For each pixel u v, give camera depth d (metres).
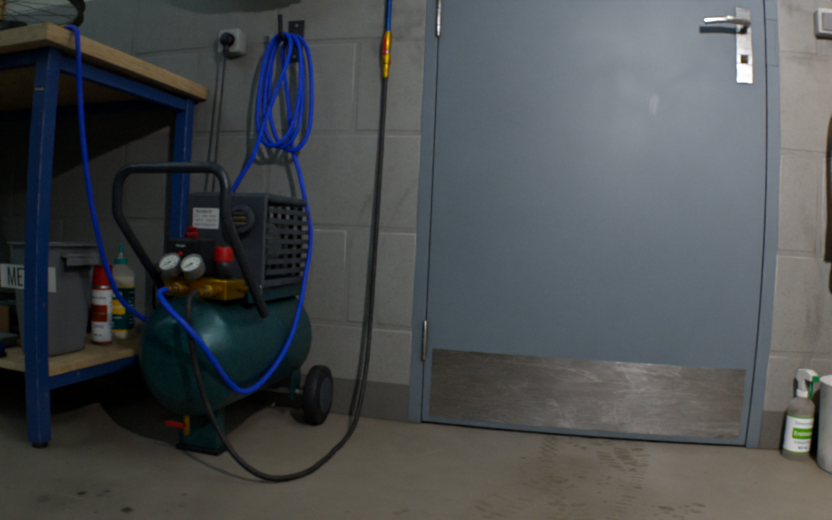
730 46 1.570
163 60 1.949
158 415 1.702
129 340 1.800
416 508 1.210
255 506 1.170
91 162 2.025
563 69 1.678
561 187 1.693
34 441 1.335
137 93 1.627
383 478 1.363
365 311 1.826
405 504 1.228
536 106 1.699
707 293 1.614
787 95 1.537
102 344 1.698
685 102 1.607
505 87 1.715
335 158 1.829
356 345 1.836
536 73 1.695
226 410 1.812
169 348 1.325
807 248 1.541
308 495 1.244
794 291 1.554
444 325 1.779
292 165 1.859
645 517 1.173
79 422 1.565
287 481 1.310
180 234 1.884
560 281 1.703
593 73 1.660
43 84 1.293
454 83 1.747
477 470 1.437
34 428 1.333
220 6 1.896
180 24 1.931
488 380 1.756
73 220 2.053
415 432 1.715
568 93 1.678
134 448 1.420
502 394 1.749
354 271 1.828
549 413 1.721
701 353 1.623
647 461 1.508
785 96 1.538
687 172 1.614
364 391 1.727
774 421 1.577
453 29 1.741
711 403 1.619
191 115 1.889
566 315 1.703
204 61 1.914
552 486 1.344
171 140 1.950
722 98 1.583
